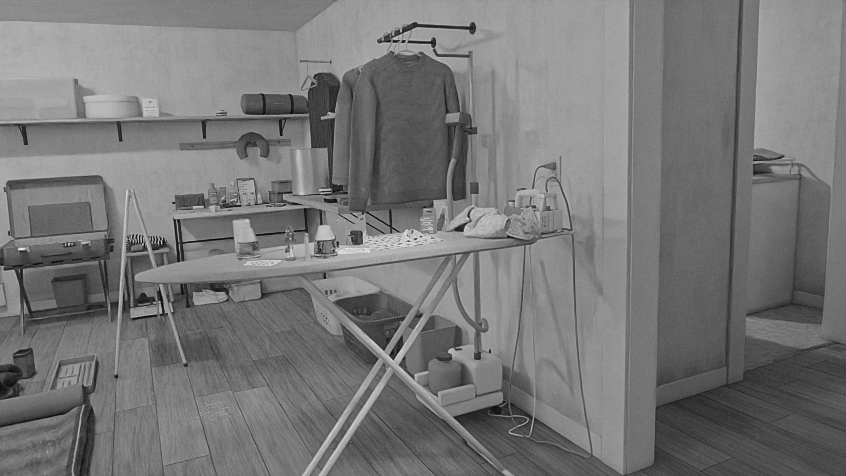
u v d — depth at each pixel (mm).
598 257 2146
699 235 2650
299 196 3866
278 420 2676
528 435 2444
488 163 2734
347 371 3228
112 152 4852
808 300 4020
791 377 2892
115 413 2814
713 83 2571
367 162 2635
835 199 3264
